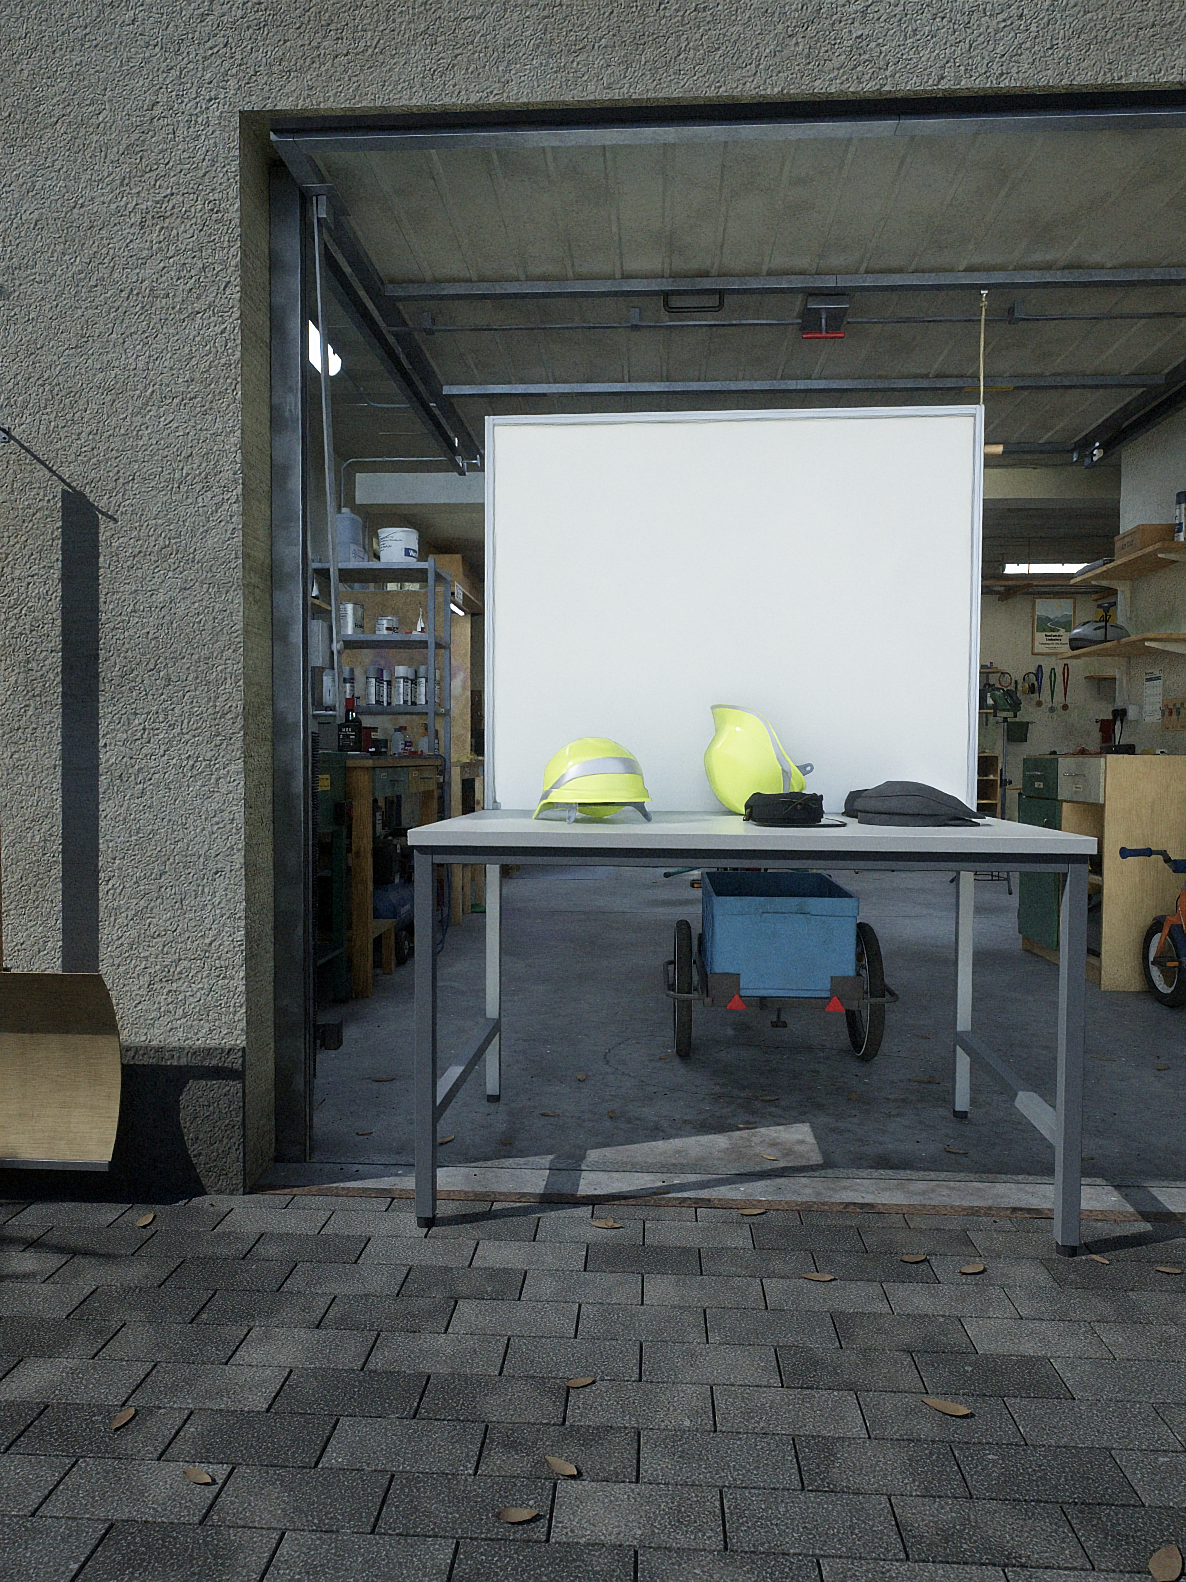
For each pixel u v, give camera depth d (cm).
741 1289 167.6
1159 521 425.3
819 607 250.1
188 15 195.3
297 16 194.1
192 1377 143.0
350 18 193.6
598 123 188.1
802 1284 169.2
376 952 452.8
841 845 178.6
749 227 229.6
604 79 191.3
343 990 360.5
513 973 410.6
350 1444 129.4
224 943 201.7
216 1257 177.4
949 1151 226.9
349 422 476.3
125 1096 202.8
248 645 202.0
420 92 193.3
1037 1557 111.6
